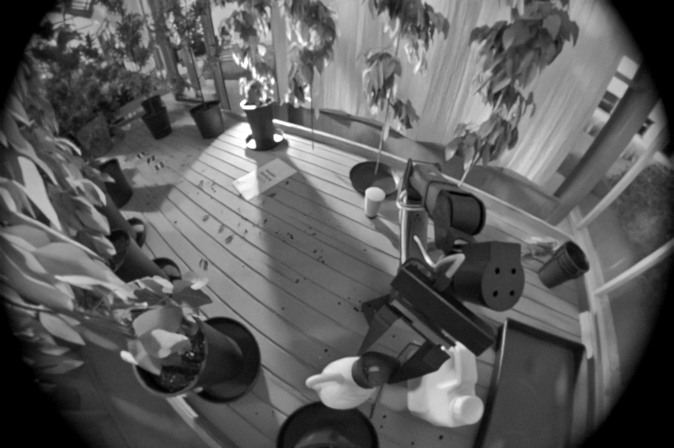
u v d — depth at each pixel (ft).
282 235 2.229
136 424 1.874
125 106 6.287
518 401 0.998
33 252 0.180
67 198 0.700
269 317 1.635
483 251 0.587
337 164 3.105
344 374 0.858
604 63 1.562
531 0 0.822
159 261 1.831
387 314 0.781
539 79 2.667
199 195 2.617
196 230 2.218
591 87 1.963
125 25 2.131
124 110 6.322
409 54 1.665
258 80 2.614
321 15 1.828
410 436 0.980
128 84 2.526
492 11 2.409
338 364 0.958
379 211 2.495
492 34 1.043
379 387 1.262
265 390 1.220
